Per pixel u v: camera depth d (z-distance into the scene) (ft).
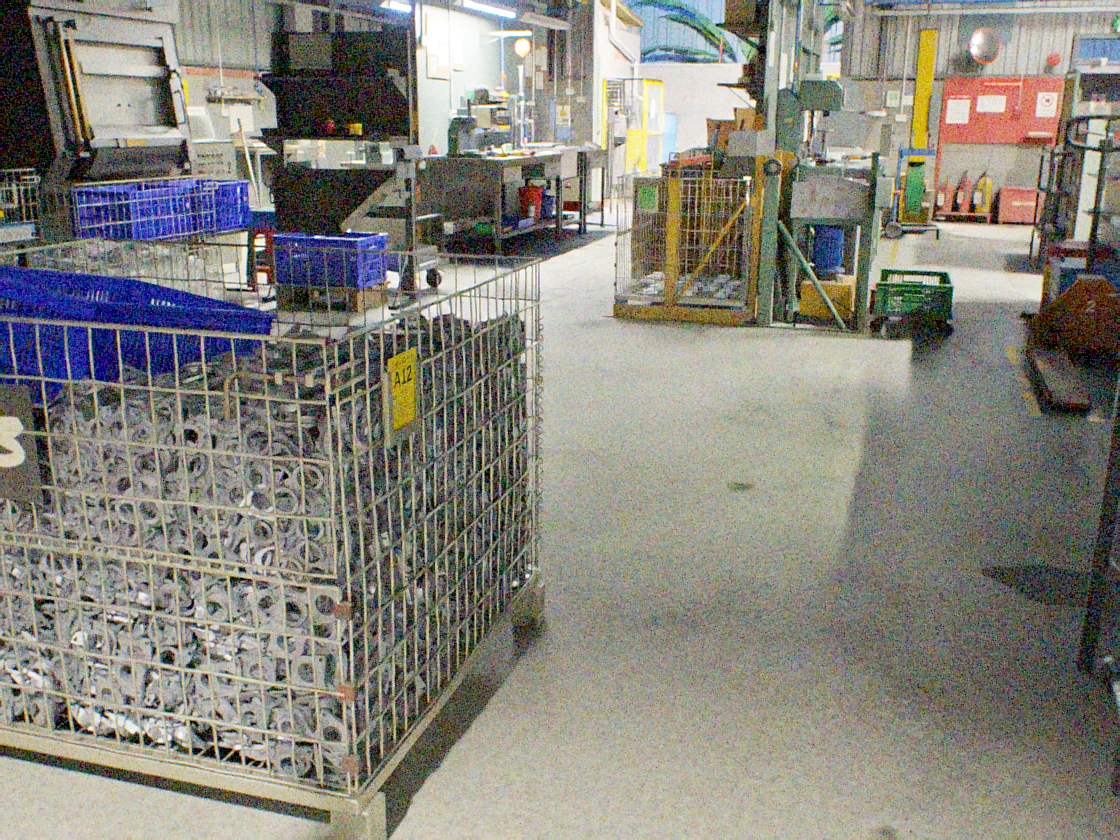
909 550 10.388
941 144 42.992
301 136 22.575
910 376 17.368
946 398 16.025
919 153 35.983
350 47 22.799
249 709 6.019
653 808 6.489
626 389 16.398
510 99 35.710
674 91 63.099
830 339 20.204
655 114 55.981
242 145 36.534
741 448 13.533
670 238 21.425
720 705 7.629
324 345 5.209
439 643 6.983
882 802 6.564
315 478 5.550
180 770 6.169
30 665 6.394
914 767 6.920
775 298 21.842
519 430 8.315
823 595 9.396
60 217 21.741
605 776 6.799
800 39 28.978
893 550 10.384
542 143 36.067
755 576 9.772
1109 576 9.834
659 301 22.008
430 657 6.940
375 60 22.705
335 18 44.721
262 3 39.784
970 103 42.334
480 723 7.379
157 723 6.247
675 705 7.624
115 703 6.152
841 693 7.801
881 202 19.995
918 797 6.615
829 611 9.093
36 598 6.319
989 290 26.092
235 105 38.079
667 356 18.667
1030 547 10.484
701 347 19.414
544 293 25.124
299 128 22.652
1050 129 41.724
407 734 6.499
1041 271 29.420
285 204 23.061
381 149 30.499
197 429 5.651
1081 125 28.190
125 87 22.506
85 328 6.675
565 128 38.737
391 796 6.583
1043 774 6.857
